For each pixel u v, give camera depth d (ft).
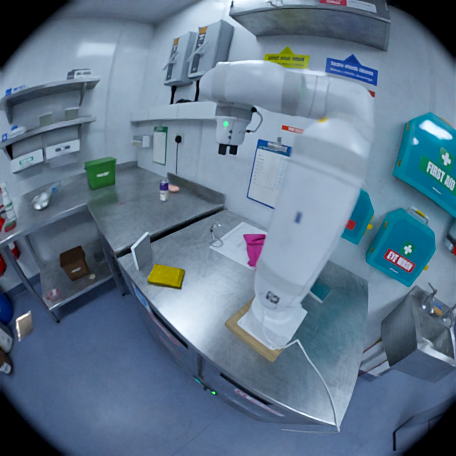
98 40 1.700
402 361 1.046
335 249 2.529
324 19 0.777
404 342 1.231
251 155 2.867
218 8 1.587
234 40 1.963
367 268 2.243
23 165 1.759
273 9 0.885
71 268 3.316
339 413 0.676
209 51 2.010
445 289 1.214
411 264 1.451
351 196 0.424
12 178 1.812
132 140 4.453
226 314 1.561
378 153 1.634
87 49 1.680
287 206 0.548
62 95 2.085
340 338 1.370
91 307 3.628
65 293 3.058
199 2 1.590
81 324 3.076
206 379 1.954
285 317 1.222
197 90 2.718
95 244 4.925
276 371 1.104
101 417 1.330
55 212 2.297
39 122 1.922
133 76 3.487
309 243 0.528
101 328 3.248
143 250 1.846
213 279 1.920
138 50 2.924
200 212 3.010
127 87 3.595
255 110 0.950
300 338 1.391
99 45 1.865
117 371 2.488
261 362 1.174
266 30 1.468
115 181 3.942
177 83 2.825
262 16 1.091
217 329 1.409
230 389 1.487
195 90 2.955
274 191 2.833
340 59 1.294
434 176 0.970
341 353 1.216
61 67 1.458
